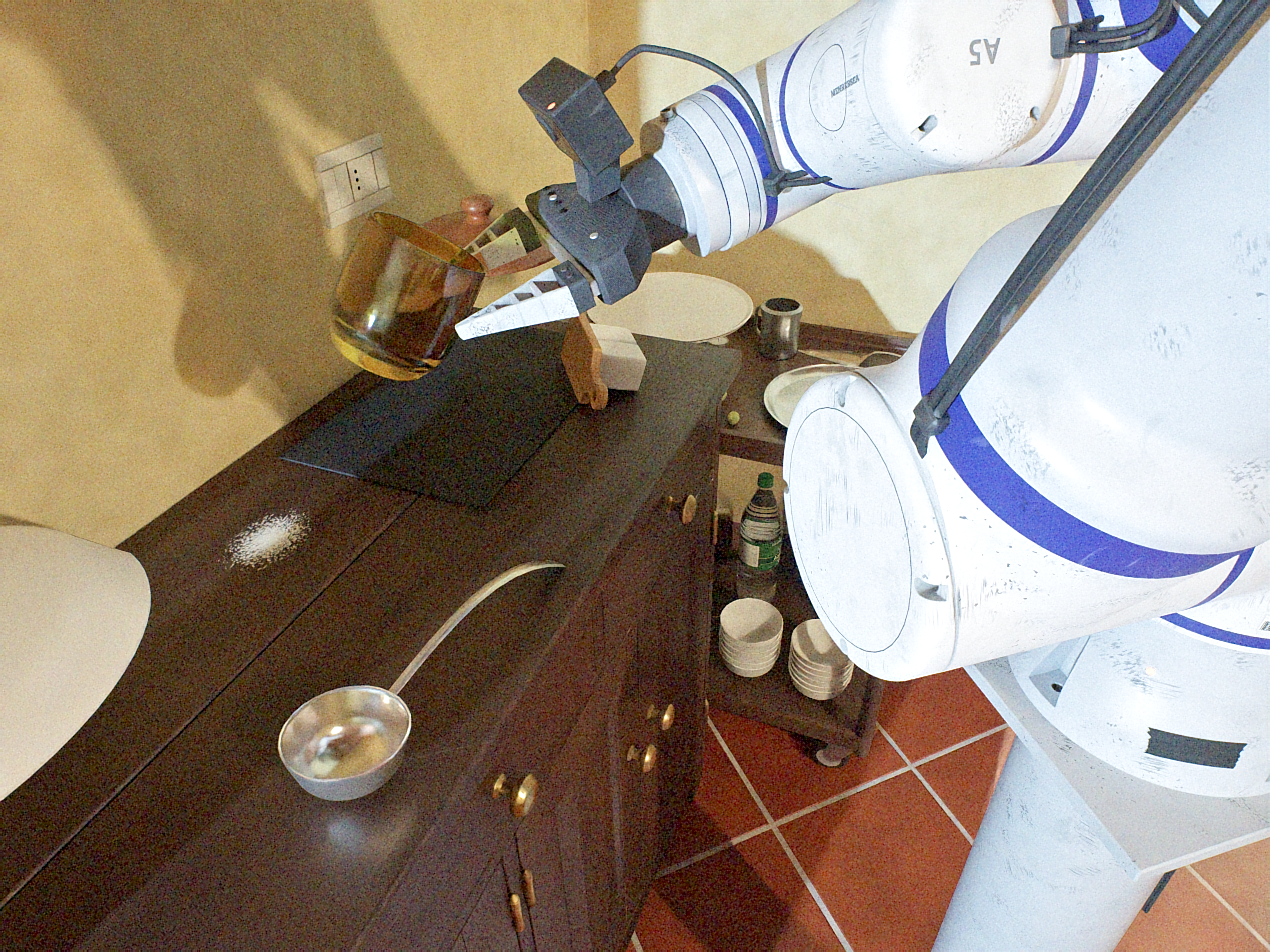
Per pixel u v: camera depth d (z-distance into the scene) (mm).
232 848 531
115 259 724
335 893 507
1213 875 1426
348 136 956
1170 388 263
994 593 357
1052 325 292
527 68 1284
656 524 947
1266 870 1432
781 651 1686
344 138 951
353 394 1004
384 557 760
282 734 548
